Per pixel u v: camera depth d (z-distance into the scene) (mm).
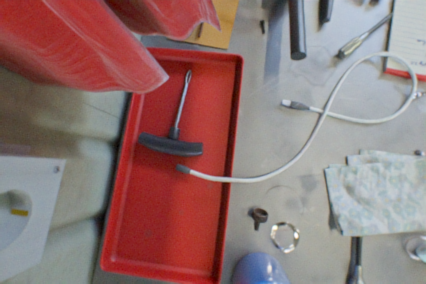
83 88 210
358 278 306
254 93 383
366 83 376
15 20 126
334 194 338
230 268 331
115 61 154
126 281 335
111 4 189
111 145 381
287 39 399
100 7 117
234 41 404
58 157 252
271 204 346
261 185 352
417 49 373
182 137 370
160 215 347
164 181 358
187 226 342
